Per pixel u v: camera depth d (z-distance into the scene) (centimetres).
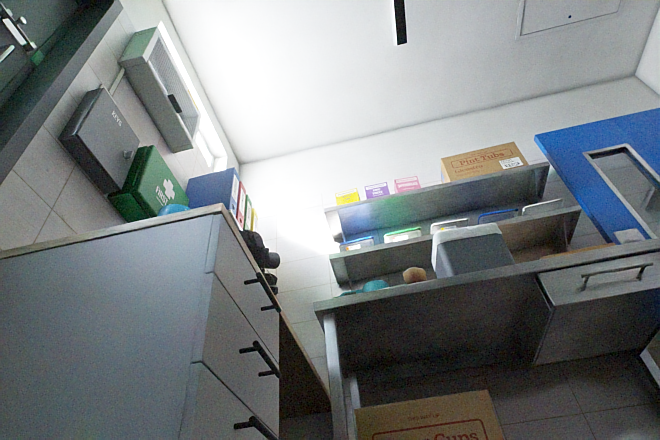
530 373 168.0
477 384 169.6
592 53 263.3
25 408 63.7
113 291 76.0
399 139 285.7
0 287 83.6
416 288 136.5
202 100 254.9
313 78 261.7
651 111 230.3
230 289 80.4
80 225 124.9
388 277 213.2
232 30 236.9
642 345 152.1
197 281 73.2
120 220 145.5
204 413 60.2
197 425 57.5
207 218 83.8
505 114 278.8
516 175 213.6
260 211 267.8
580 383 161.6
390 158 274.6
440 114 287.8
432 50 254.2
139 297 73.7
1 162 101.5
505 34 250.3
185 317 68.5
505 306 146.2
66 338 71.1
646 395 154.2
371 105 278.7
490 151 224.0
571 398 158.9
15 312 78.0
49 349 70.3
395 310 142.7
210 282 72.5
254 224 218.9
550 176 234.4
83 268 82.0
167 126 187.1
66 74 132.3
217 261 76.7
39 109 117.6
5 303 80.2
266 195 277.1
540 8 240.3
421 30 244.8
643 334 143.3
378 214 227.1
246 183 290.3
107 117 138.8
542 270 131.6
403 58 256.5
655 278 122.6
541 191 222.3
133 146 151.5
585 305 125.7
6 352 71.9
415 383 175.2
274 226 255.9
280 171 290.9
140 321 70.0
